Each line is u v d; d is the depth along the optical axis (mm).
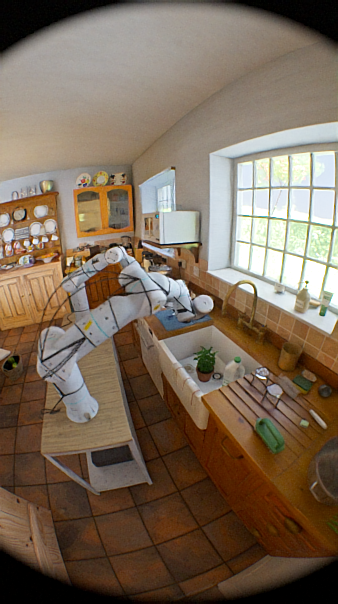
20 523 352
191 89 918
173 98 1050
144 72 695
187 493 935
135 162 2896
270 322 1126
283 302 1067
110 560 439
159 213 1412
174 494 929
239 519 719
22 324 2859
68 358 507
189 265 1933
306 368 893
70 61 445
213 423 785
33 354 2229
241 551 500
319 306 1007
